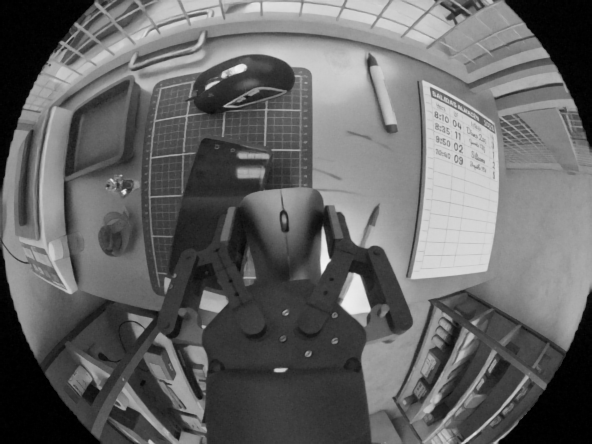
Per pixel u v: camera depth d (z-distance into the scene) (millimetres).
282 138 243
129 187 203
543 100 128
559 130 153
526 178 771
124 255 238
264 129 240
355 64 242
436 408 1074
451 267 285
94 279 233
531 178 722
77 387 150
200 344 92
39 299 199
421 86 248
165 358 635
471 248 288
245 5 208
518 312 747
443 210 270
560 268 421
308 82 237
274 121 240
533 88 147
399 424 1543
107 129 207
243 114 234
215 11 203
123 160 209
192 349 1107
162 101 217
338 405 54
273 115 238
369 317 110
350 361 85
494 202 286
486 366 643
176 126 225
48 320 215
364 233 271
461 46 216
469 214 279
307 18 194
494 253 315
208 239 206
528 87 161
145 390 633
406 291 291
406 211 275
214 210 208
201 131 231
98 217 225
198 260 128
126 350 649
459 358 954
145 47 177
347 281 277
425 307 1419
